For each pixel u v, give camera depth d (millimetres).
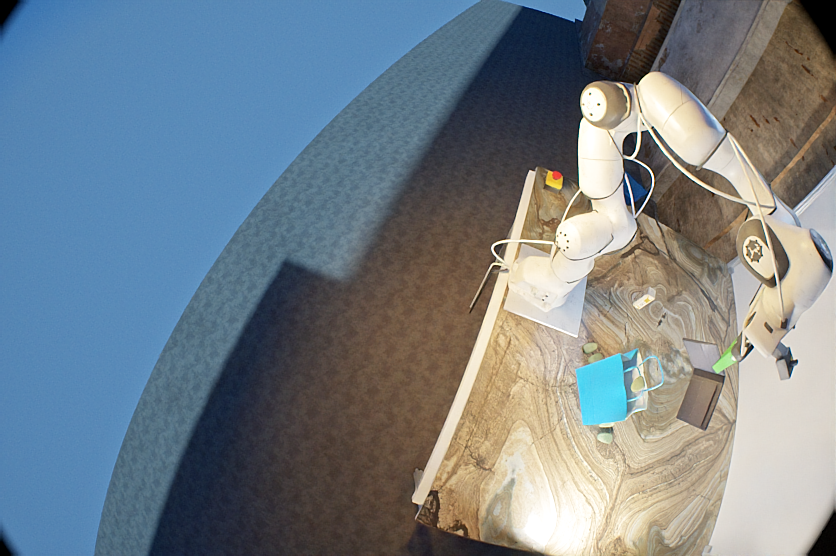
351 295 1908
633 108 417
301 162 2456
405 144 2551
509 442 782
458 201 2256
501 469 747
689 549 519
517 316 956
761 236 242
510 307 958
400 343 1776
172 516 1194
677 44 1724
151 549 1036
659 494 656
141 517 1138
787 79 551
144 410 1493
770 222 231
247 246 2069
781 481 348
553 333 929
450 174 2386
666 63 2010
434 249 2063
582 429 788
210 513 1251
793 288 198
